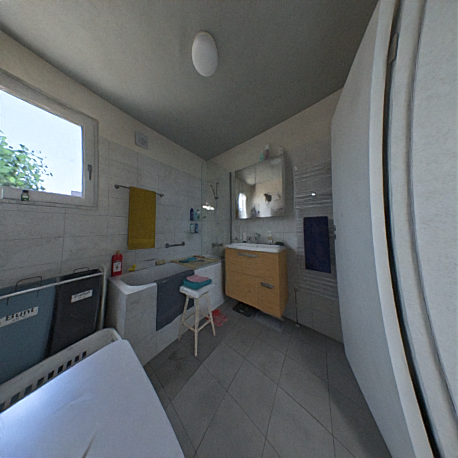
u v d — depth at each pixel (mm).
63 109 1459
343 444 874
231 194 2509
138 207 1791
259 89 1507
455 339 604
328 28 1144
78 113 1543
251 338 1490
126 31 1139
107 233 1621
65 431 183
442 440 641
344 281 1186
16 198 1255
